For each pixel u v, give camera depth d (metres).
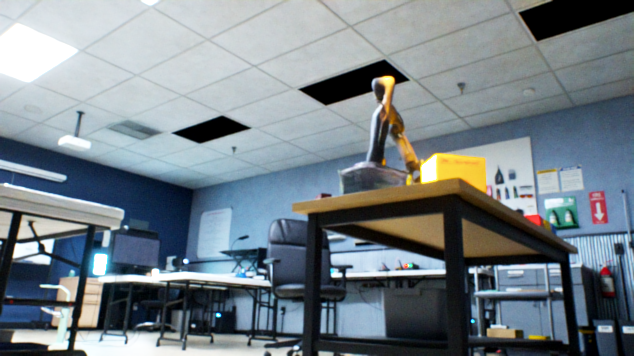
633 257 4.925
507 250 2.935
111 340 5.075
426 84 5.309
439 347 1.643
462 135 6.524
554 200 5.587
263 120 6.430
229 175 8.987
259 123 6.534
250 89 5.573
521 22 4.168
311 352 1.922
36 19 4.400
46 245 7.216
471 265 3.268
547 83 5.199
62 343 4.230
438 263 6.262
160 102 6.005
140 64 5.111
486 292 3.555
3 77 5.524
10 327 7.107
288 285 3.357
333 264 7.308
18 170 7.430
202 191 9.847
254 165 8.342
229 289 8.383
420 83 5.292
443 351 1.601
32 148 7.723
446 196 1.721
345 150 7.444
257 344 5.314
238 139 7.151
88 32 4.568
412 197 1.785
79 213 2.323
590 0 3.874
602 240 5.175
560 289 4.815
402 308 2.002
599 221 5.254
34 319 7.370
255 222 8.639
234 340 6.033
